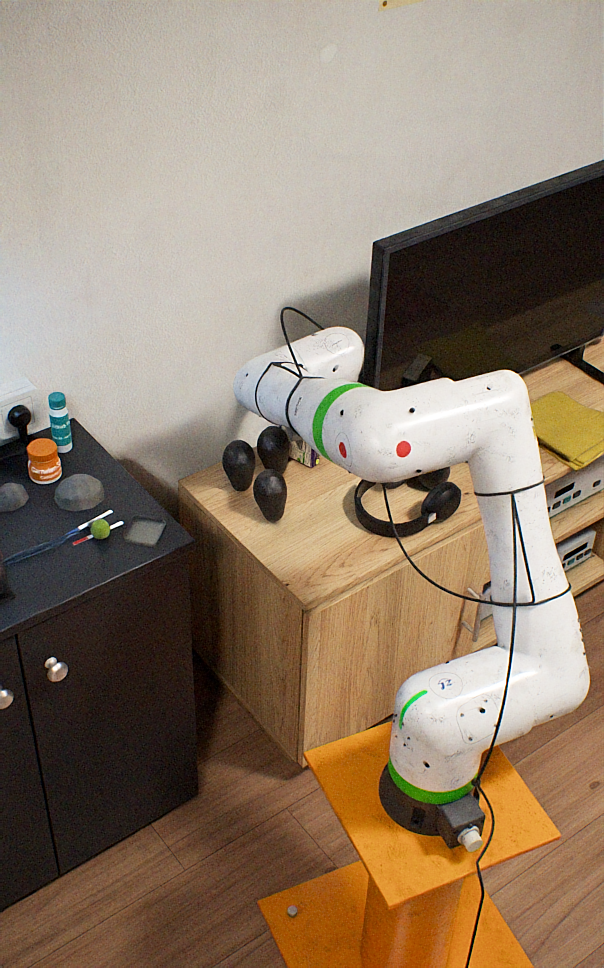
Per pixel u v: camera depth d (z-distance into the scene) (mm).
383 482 1684
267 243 2266
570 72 2533
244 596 2329
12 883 2163
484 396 1693
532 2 2353
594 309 2635
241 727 2570
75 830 2195
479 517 2336
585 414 2551
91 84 1863
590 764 2521
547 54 2460
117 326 2151
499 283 2374
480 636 2685
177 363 2289
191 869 2307
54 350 2094
